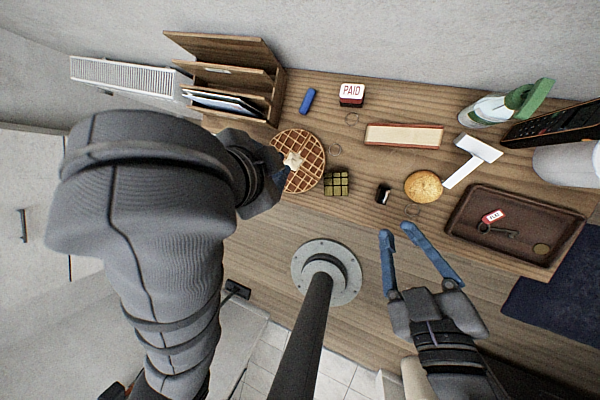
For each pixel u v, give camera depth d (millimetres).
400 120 422
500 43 262
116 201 71
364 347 1409
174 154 90
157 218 76
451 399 178
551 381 1088
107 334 1192
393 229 461
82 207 69
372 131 422
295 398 569
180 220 82
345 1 255
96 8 428
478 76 343
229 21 358
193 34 380
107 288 1420
